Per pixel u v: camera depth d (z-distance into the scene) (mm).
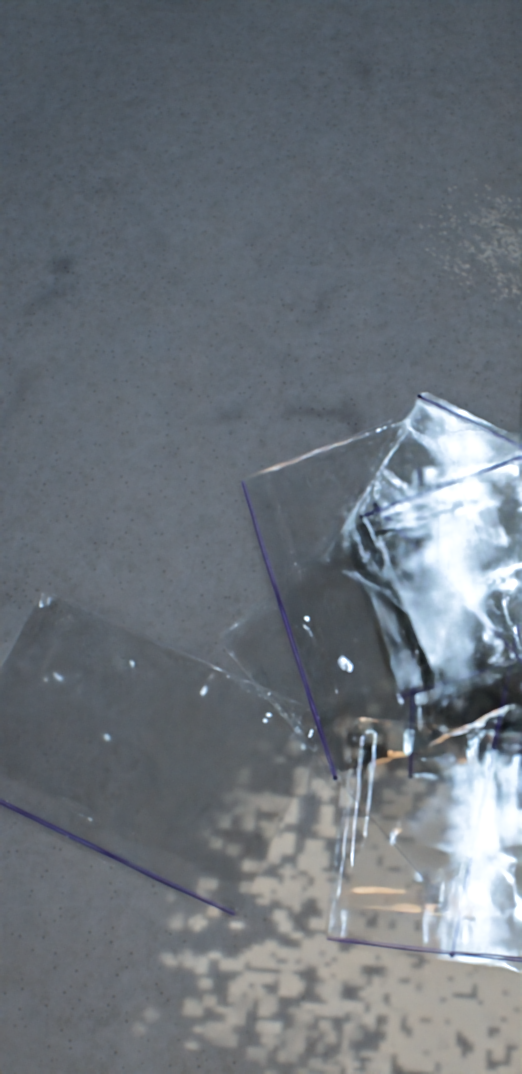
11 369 763
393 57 846
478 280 792
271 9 857
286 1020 652
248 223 800
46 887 669
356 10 858
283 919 668
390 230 802
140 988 654
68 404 757
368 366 771
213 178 811
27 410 755
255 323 778
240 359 770
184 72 837
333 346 774
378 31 853
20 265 787
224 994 655
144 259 790
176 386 763
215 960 660
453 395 766
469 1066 648
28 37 844
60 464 745
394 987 659
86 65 838
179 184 809
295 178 812
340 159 818
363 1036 651
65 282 783
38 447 748
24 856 673
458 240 801
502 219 807
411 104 834
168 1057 644
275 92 834
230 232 798
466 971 663
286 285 787
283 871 675
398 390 766
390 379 768
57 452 747
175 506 738
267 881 674
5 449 747
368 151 820
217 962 660
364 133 825
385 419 760
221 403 760
